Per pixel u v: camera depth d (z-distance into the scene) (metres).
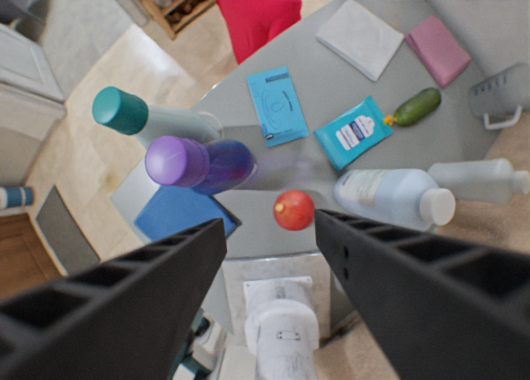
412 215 0.188
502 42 0.302
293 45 0.392
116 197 0.396
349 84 0.395
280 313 0.298
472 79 0.396
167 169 0.126
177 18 1.153
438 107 0.397
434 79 0.395
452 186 0.319
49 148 1.277
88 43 1.260
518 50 0.277
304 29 0.391
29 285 0.958
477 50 0.381
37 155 1.243
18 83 0.803
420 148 0.399
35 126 1.067
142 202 0.396
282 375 0.179
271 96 0.389
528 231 0.198
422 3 0.390
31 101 0.913
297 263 0.380
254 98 0.389
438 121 0.398
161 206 0.386
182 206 0.387
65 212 1.283
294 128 0.391
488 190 0.236
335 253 0.064
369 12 0.387
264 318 0.300
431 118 0.397
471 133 0.399
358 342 0.324
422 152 0.399
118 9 1.256
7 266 0.868
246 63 0.392
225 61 1.279
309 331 0.307
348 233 0.052
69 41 1.255
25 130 1.001
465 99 0.397
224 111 0.394
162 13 1.020
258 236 0.400
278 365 0.194
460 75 0.396
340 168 0.388
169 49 1.272
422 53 0.383
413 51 0.394
